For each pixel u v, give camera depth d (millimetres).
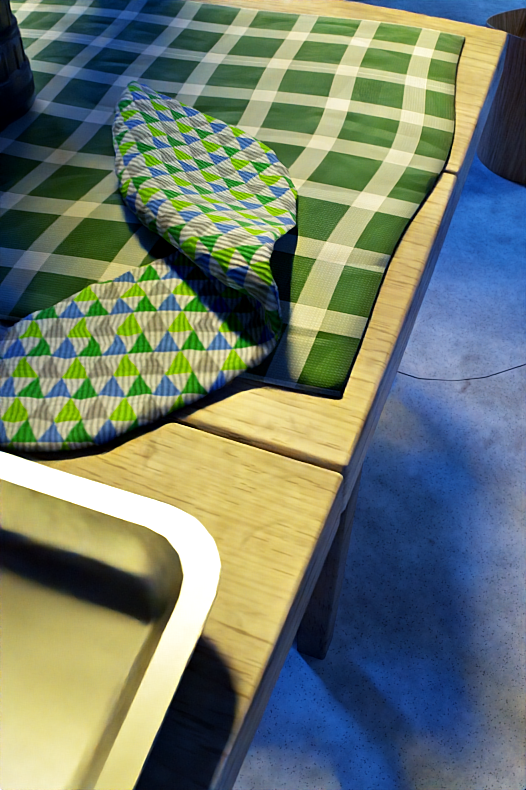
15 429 254
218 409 264
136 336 277
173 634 192
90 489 218
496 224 1520
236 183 334
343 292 296
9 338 279
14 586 219
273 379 270
